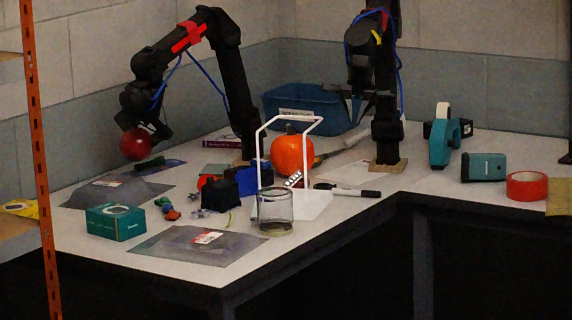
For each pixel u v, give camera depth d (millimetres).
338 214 2911
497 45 3536
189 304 2597
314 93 3816
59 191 3190
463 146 3447
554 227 2891
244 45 3820
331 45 3867
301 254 2724
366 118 3813
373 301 4018
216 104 3736
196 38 3127
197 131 3674
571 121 3411
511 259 3682
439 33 3636
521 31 3480
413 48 3700
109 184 3071
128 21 3356
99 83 3289
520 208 2891
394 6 3101
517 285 3691
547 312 3653
